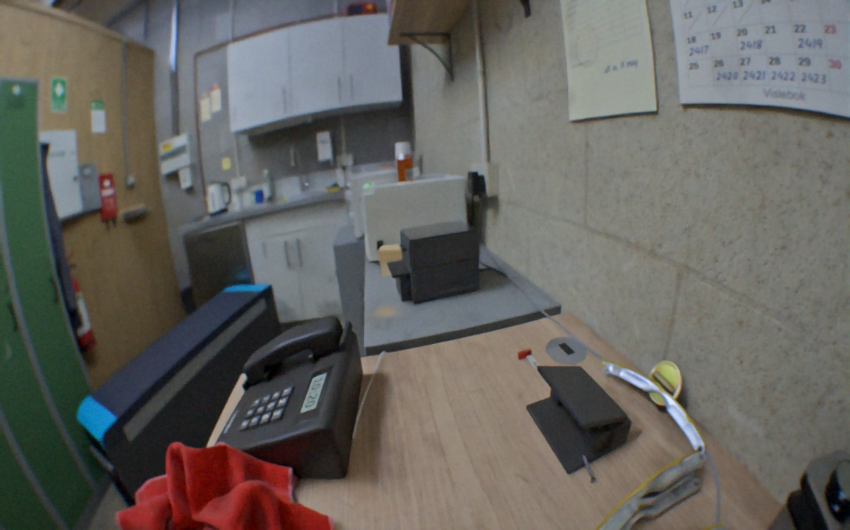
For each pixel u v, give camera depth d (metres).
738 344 0.215
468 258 0.697
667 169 0.306
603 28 0.351
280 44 1.765
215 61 1.879
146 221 1.816
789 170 0.130
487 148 0.907
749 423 0.187
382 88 2.027
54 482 0.397
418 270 0.671
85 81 0.892
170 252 2.183
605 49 0.361
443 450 0.328
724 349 0.236
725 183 0.218
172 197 2.082
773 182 0.153
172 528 0.168
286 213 1.879
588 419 0.262
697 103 0.234
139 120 1.617
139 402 0.732
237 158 2.151
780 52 0.101
